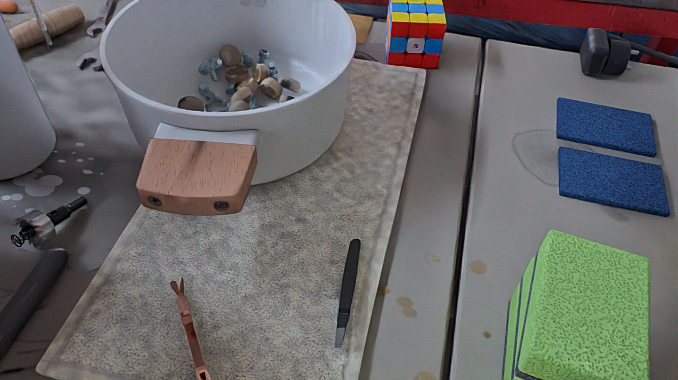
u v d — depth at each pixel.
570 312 0.306
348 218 0.455
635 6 0.684
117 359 0.369
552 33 1.645
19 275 0.415
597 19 0.700
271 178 0.463
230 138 0.404
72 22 0.623
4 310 0.376
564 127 0.540
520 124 0.550
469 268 0.432
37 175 0.483
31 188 0.473
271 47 0.584
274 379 0.362
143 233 0.439
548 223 0.465
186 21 0.546
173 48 0.552
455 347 0.389
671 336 0.399
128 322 0.387
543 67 0.616
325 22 0.525
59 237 0.440
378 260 0.428
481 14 0.719
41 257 0.406
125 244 0.431
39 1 0.673
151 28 0.521
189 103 0.507
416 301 0.411
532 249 0.447
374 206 0.465
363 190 0.478
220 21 0.562
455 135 0.536
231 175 0.379
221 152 0.393
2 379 0.362
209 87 0.555
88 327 0.383
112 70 0.455
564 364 0.287
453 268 0.433
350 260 0.421
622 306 0.310
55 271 0.404
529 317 0.318
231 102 0.518
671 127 0.554
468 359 0.382
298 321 0.391
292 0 0.539
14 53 0.435
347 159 0.503
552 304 0.309
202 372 0.351
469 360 0.381
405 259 0.436
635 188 0.488
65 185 0.476
